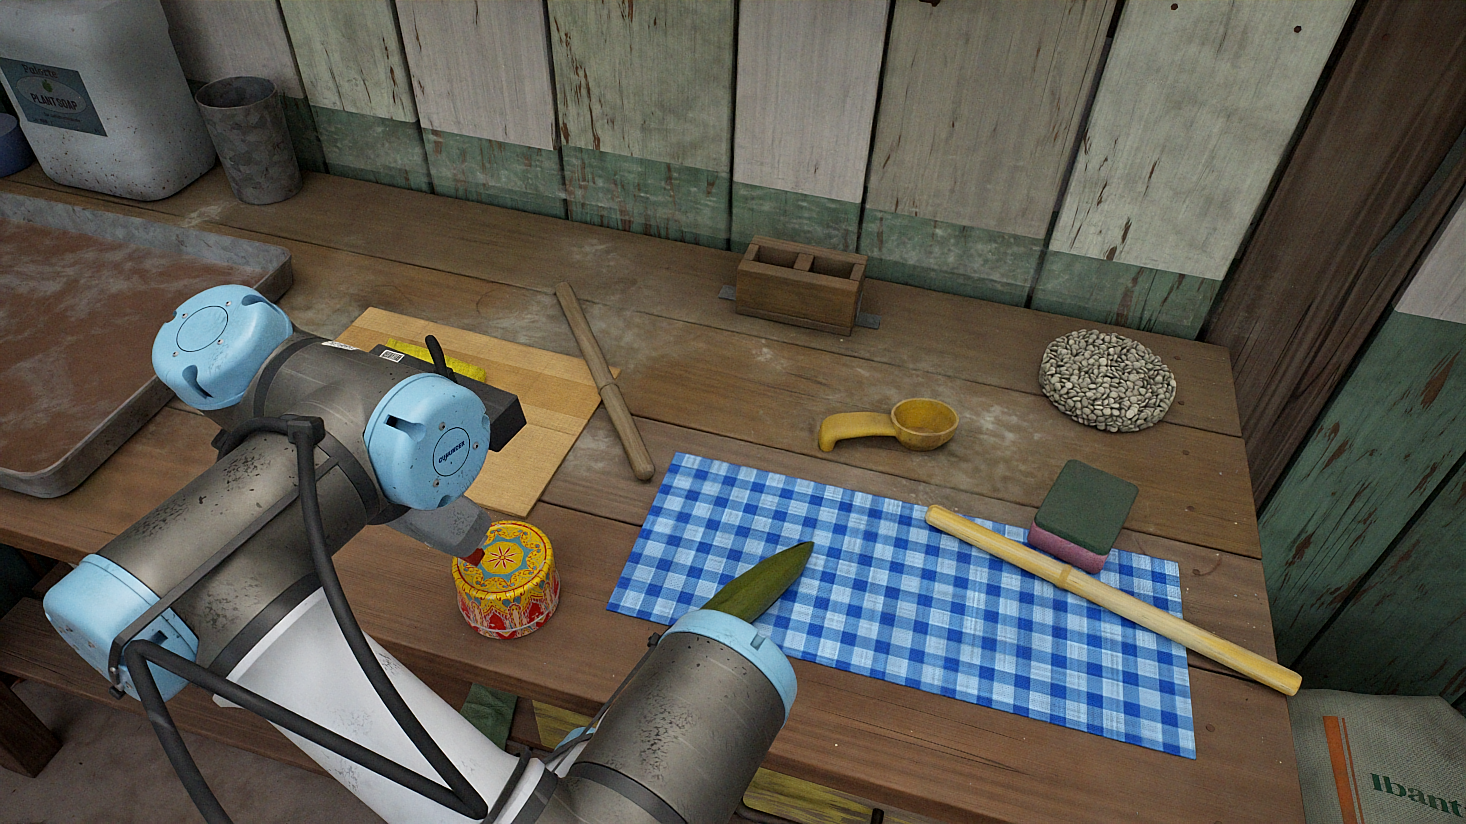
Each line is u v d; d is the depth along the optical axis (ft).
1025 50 2.963
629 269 3.608
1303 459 3.667
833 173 3.433
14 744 4.628
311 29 3.663
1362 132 2.845
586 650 2.380
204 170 3.988
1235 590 2.587
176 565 1.181
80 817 4.662
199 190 3.922
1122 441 3.003
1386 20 2.639
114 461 2.795
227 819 1.057
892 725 2.257
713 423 3.000
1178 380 3.234
